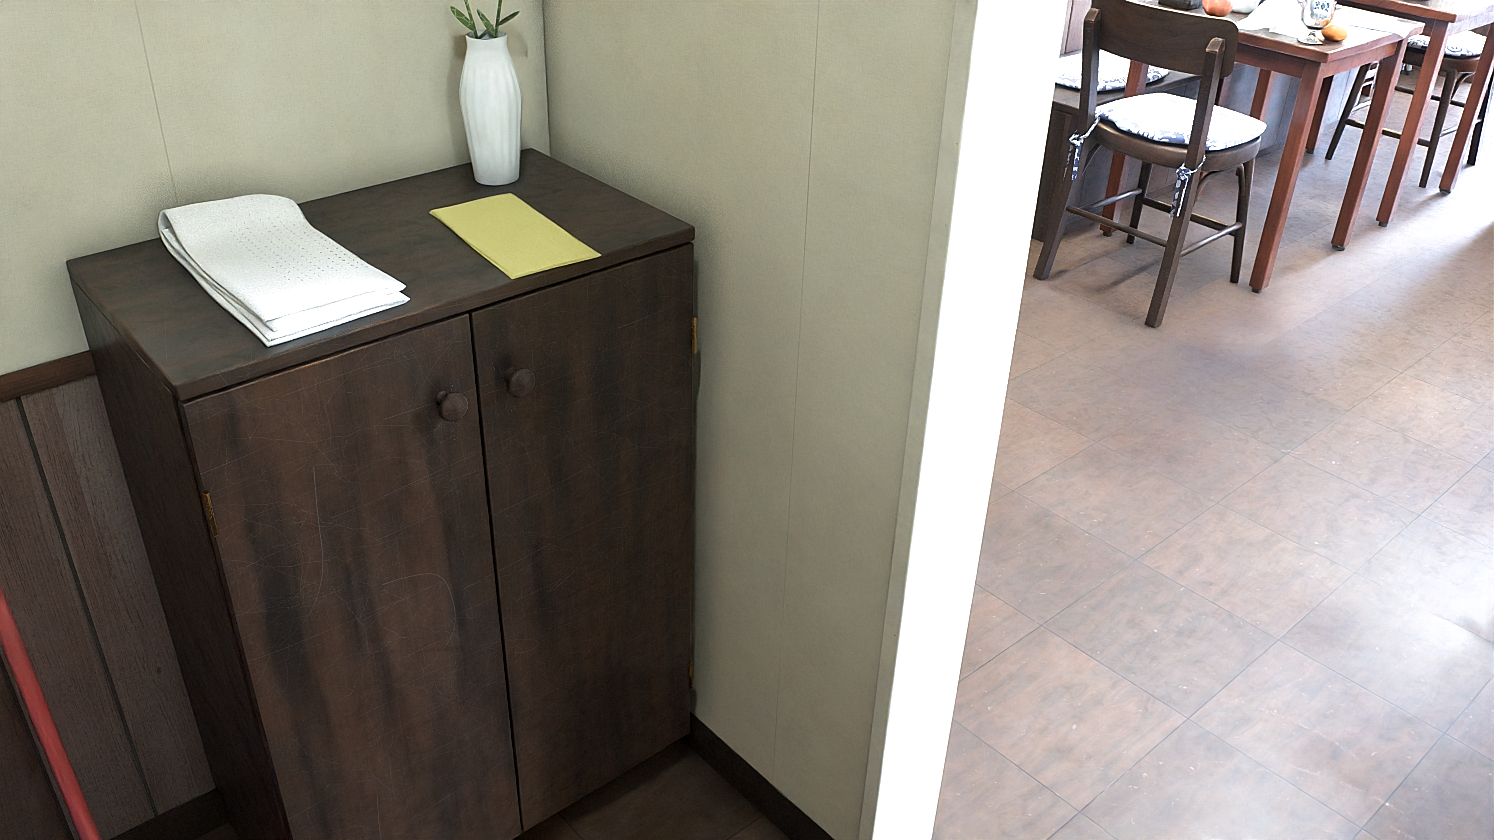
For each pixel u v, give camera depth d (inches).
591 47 59.23
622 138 59.73
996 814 71.37
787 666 63.90
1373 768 74.81
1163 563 92.41
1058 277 137.05
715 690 70.72
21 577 55.37
